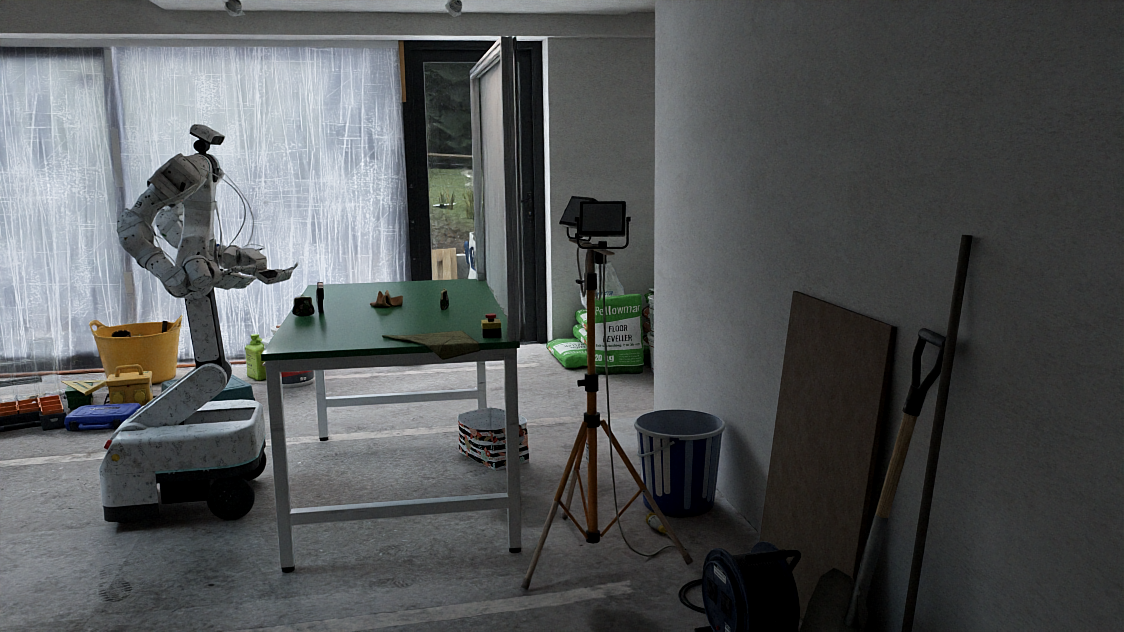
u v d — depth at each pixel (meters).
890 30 2.486
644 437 3.732
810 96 2.967
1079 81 1.824
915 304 2.432
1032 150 1.965
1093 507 1.842
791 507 3.041
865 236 2.669
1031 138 1.967
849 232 2.760
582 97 6.462
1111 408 1.783
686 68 4.149
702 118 3.974
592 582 3.201
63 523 3.769
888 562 2.631
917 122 2.382
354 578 3.256
